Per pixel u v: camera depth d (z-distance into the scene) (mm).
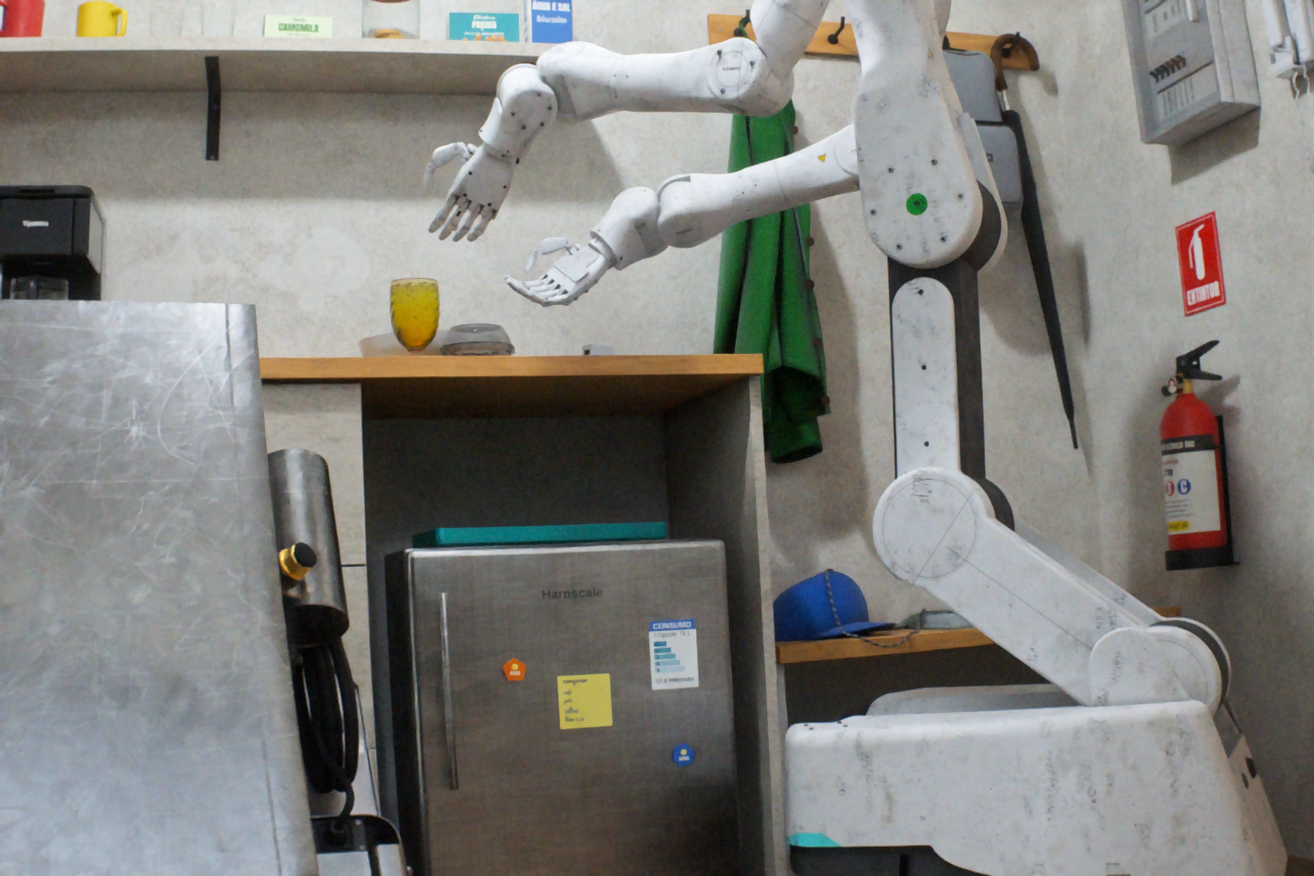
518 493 2585
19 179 2423
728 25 2841
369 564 2489
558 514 2599
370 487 2513
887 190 1908
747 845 2214
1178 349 2636
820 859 1645
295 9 2621
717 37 2830
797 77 2883
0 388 1308
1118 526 2832
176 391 1378
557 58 2016
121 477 1289
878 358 2825
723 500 2335
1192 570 2579
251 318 1473
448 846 1940
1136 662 1661
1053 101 3047
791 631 2477
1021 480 2867
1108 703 1668
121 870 1034
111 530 1246
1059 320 2955
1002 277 2934
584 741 2021
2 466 1251
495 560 2033
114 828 1056
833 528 2739
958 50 2881
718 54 1863
